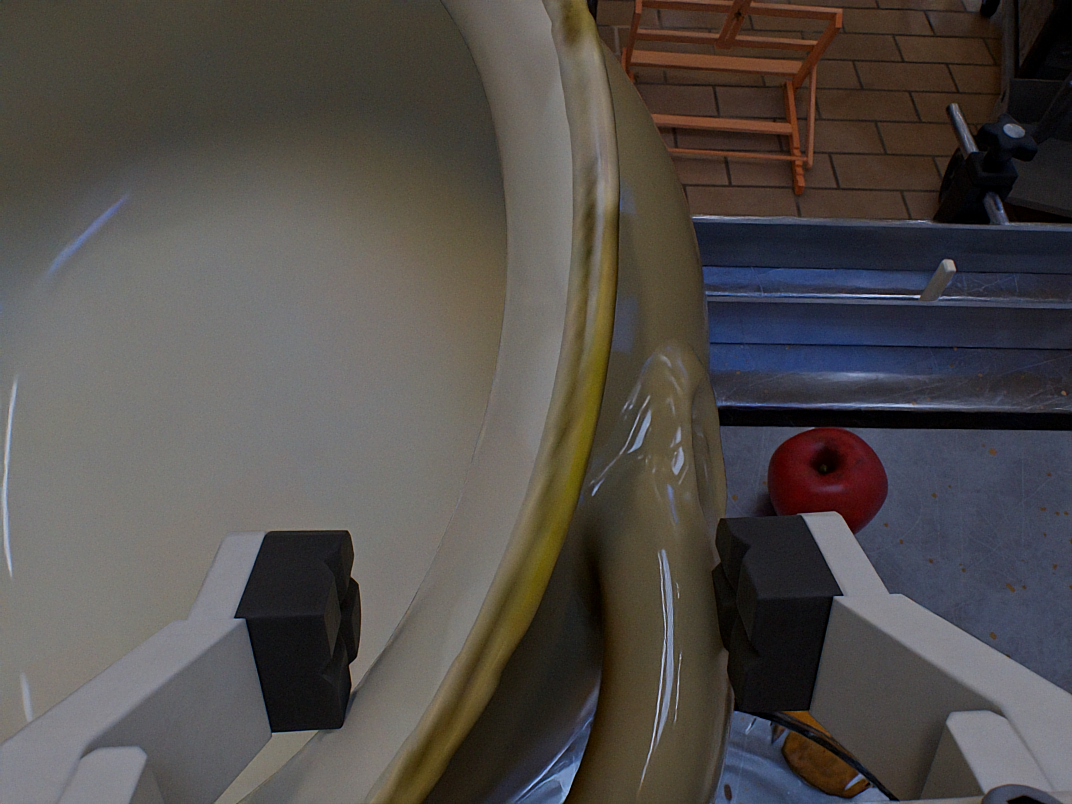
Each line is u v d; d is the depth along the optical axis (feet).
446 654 0.291
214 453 0.675
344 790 0.296
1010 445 1.822
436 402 0.620
